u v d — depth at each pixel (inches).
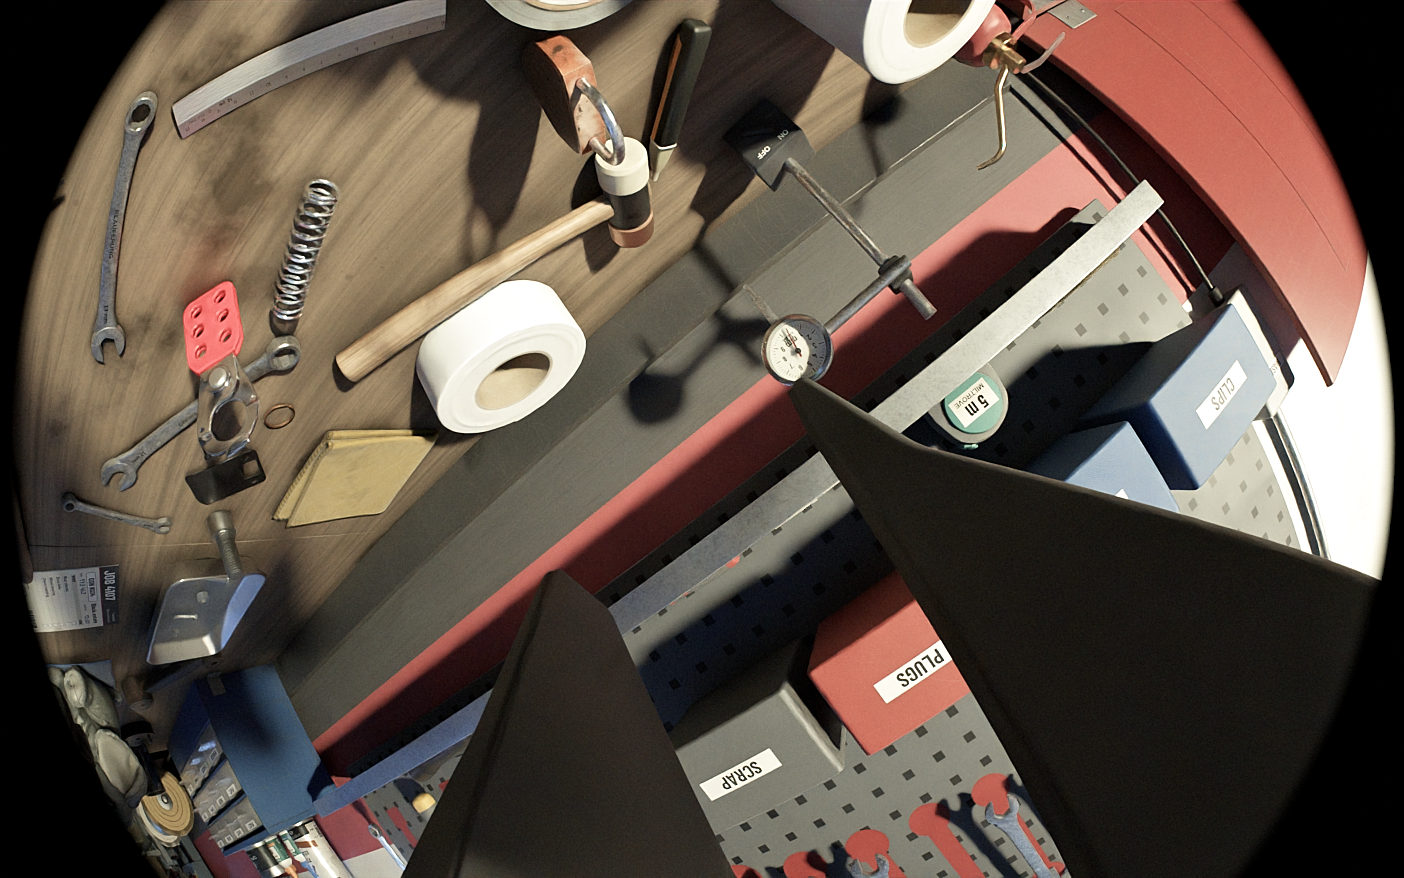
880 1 9.73
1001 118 15.97
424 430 21.80
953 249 21.51
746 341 23.77
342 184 10.39
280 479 17.36
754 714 15.41
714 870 2.39
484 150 12.49
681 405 24.39
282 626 27.35
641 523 24.55
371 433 19.17
